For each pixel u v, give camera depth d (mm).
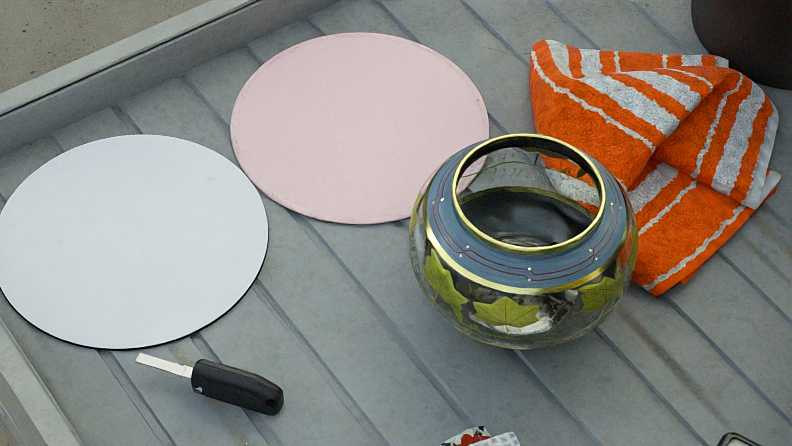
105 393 1222
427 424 1209
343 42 1455
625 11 1490
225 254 1302
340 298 1281
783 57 1393
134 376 1232
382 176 1357
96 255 1300
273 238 1318
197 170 1358
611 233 1177
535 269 1153
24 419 1186
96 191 1342
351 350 1250
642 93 1337
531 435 1204
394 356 1247
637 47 1461
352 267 1300
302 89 1418
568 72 1399
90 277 1286
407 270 1299
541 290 1153
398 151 1374
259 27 1453
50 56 2502
